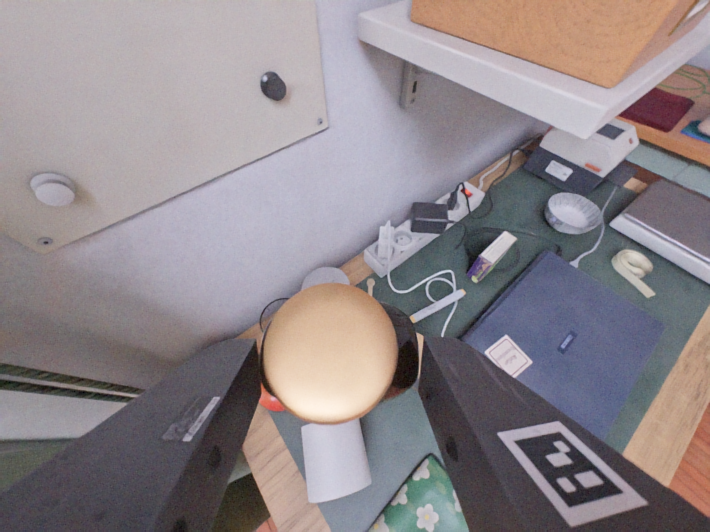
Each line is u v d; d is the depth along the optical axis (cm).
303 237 44.2
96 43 16.7
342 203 44.8
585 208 59.0
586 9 14.8
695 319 47.5
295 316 6.2
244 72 22.7
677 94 90.2
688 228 53.6
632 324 44.9
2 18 14.1
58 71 16.4
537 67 17.8
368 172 43.7
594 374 40.8
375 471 36.7
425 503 33.7
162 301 34.3
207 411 6.4
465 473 6.5
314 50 25.1
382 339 6.0
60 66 16.4
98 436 5.8
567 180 63.8
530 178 68.7
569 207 61.0
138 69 18.6
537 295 48.2
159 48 18.6
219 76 21.8
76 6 15.3
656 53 17.3
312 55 25.3
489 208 63.2
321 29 24.9
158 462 5.3
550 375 40.8
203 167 25.8
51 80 16.5
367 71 31.0
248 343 9.2
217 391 7.1
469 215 59.8
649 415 39.7
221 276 38.1
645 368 43.2
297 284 53.1
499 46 19.0
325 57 26.8
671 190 59.6
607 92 15.8
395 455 37.6
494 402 6.9
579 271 50.8
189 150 24.0
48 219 20.9
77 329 29.4
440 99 42.9
